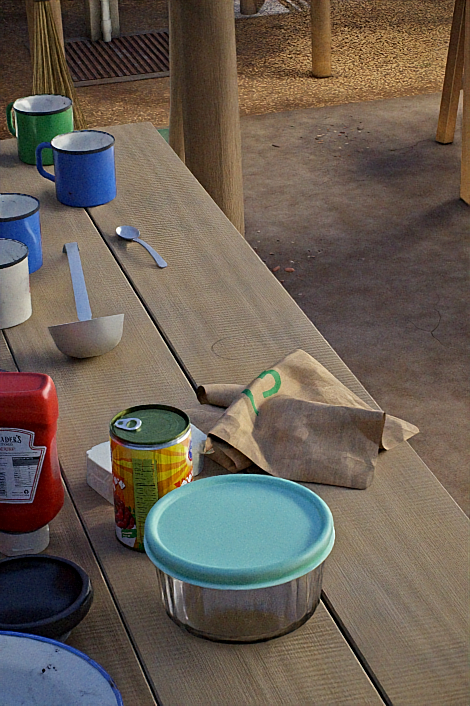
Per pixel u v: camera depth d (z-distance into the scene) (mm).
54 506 1552
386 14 6107
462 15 4702
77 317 2029
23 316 2015
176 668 1417
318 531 1446
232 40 2833
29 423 1510
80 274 1989
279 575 1397
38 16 4533
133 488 1546
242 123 5088
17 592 1487
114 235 2252
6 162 2511
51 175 2384
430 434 3388
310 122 5078
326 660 1421
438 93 5284
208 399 1781
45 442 1522
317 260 4168
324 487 1669
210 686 1394
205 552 1422
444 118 4842
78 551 1578
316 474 1675
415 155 4801
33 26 4689
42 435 1518
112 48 5815
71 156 2310
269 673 1407
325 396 1789
